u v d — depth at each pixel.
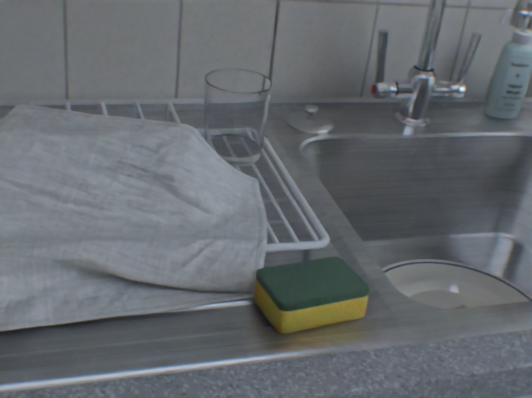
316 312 0.633
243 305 0.669
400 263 1.028
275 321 0.630
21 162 0.676
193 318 0.645
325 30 1.061
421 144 1.052
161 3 0.971
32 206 0.690
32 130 0.690
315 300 0.626
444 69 1.155
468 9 1.112
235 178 0.789
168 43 1.002
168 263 0.665
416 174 1.073
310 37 1.060
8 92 0.971
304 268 0.670
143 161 0.711
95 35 0.967
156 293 0.666
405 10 1.082
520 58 1.087
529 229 1.143
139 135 0.713
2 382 0.541
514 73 1.098
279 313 0.622
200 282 0.668
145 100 1.032
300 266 0.672
